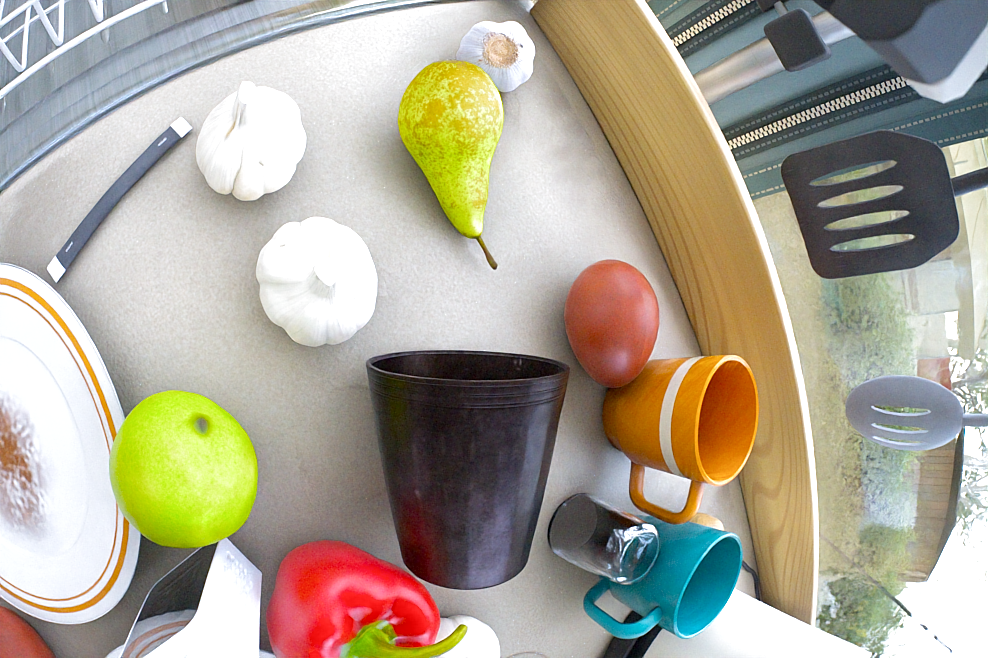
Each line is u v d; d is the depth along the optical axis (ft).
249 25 0.572
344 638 0.398
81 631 0.310
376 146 0.704
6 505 0.278
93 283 0.446
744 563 1.190
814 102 0.689
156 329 0.503
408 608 0.468
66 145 0.405
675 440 0.673
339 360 0.648
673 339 1.038
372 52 0.708
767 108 0.806
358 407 0.655
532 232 0.848
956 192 0.313
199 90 0.542
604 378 0.766
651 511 0.748
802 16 0.493
